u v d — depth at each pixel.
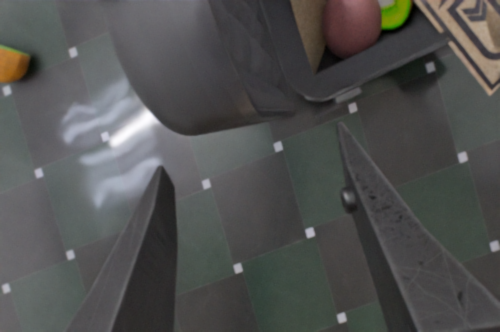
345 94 0.378
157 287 0.115
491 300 0.076
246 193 0.506
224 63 0.121
